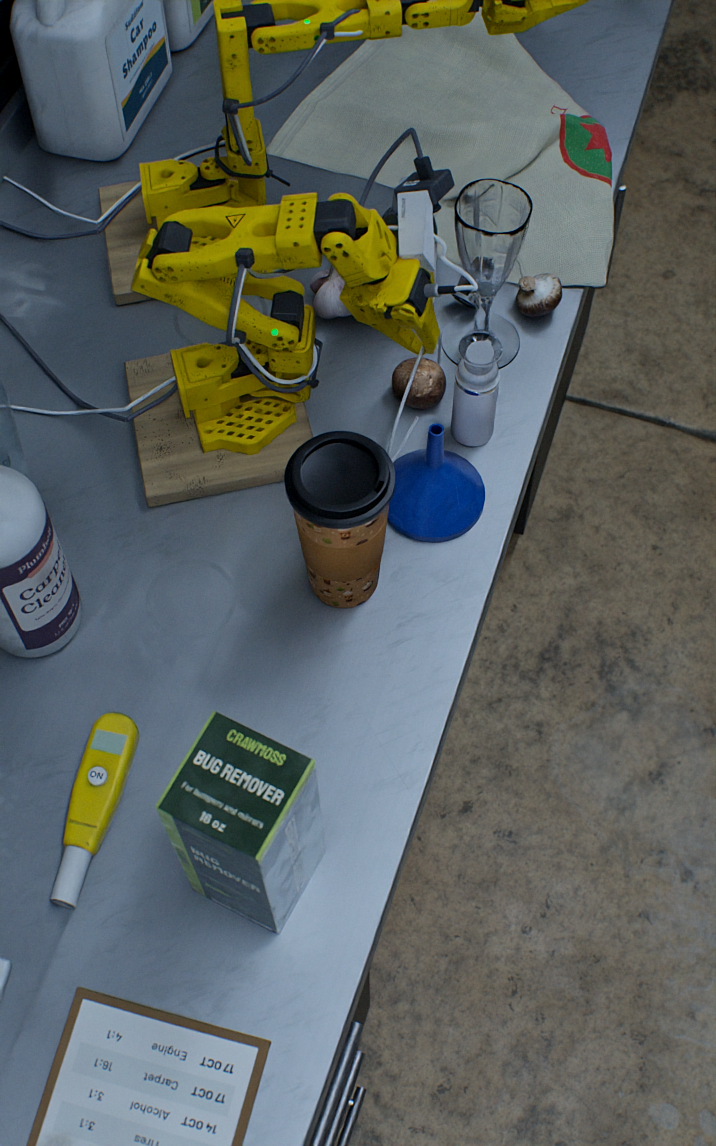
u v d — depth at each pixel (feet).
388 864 3.265
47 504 3.788
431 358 4.045
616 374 7.725
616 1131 5.637
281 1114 2.958
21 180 4.456
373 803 3.345
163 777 3.379
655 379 7.709
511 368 4.026
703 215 8.385
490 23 3.681
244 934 3.176
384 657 3.548
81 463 3.857
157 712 3.469
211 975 3.124
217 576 3.671
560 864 6.274
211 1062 3.005
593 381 7.698
